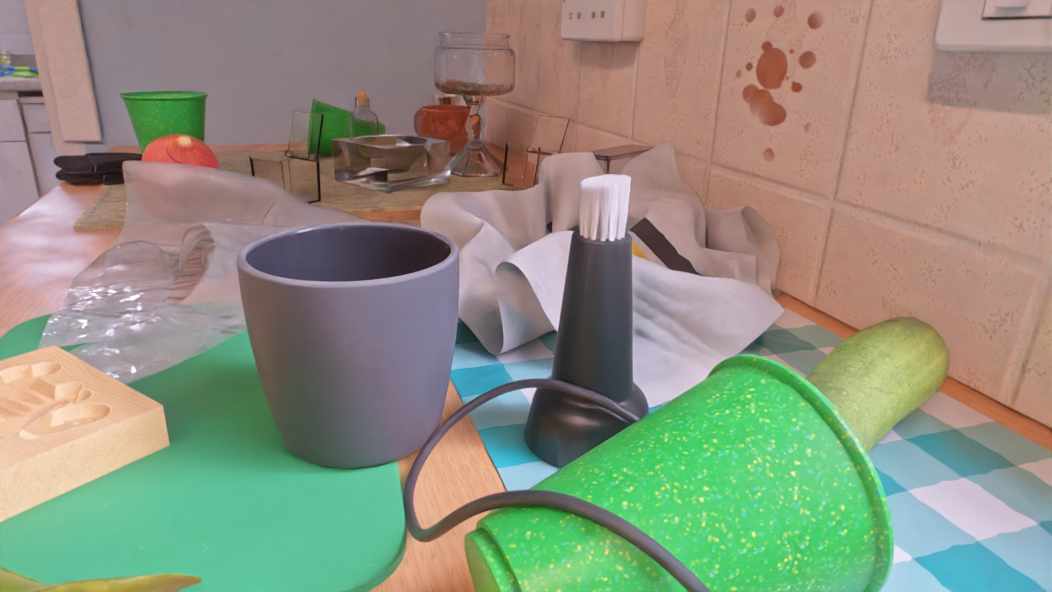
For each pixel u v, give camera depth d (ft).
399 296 0.843
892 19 1.344
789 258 1.685
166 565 0.766
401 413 0.916
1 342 1.287
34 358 1.084
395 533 0.827
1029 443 1.086
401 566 0.795
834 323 1.544
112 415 0.932
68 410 0.949
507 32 3.573
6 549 0.781
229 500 0.875
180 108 2.351
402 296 0.845
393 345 0.861
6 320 1.416
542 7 3.079
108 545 0.792
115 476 0.914
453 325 0.956
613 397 0.973
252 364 1.234
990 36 1.050
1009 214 1.159
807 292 1.636
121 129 3.501
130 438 0.933
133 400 0.971
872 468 0.617
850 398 0.942
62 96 3.333
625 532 0.576
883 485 0.968
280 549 0.795
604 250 0.911
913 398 1.046
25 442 0.865
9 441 0.866
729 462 0.622
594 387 0.963
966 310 1.250
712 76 1.918
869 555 0.627
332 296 0.813
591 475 0.639
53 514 0.840
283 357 0.858
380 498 0.888
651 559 0.582
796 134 1.624
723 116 1.887
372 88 3.831
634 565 0.579
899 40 1.333
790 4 1.605
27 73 7.838
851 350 1.062
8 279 1.643
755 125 1.762
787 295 1.710
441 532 0.705
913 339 1.093
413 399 0.919
